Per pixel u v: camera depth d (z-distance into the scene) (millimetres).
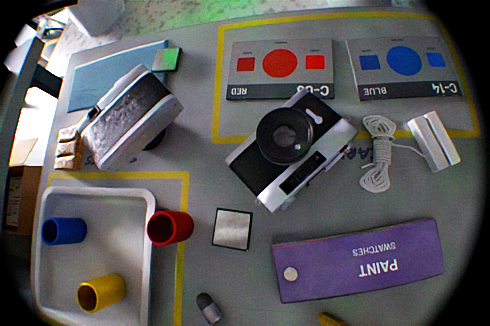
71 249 264
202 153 259
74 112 321
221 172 249
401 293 186
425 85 219
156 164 269
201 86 280
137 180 270
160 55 296
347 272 181
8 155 382
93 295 223
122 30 623
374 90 231
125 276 241
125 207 260
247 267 221
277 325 203
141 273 238
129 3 650
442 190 197
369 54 241
